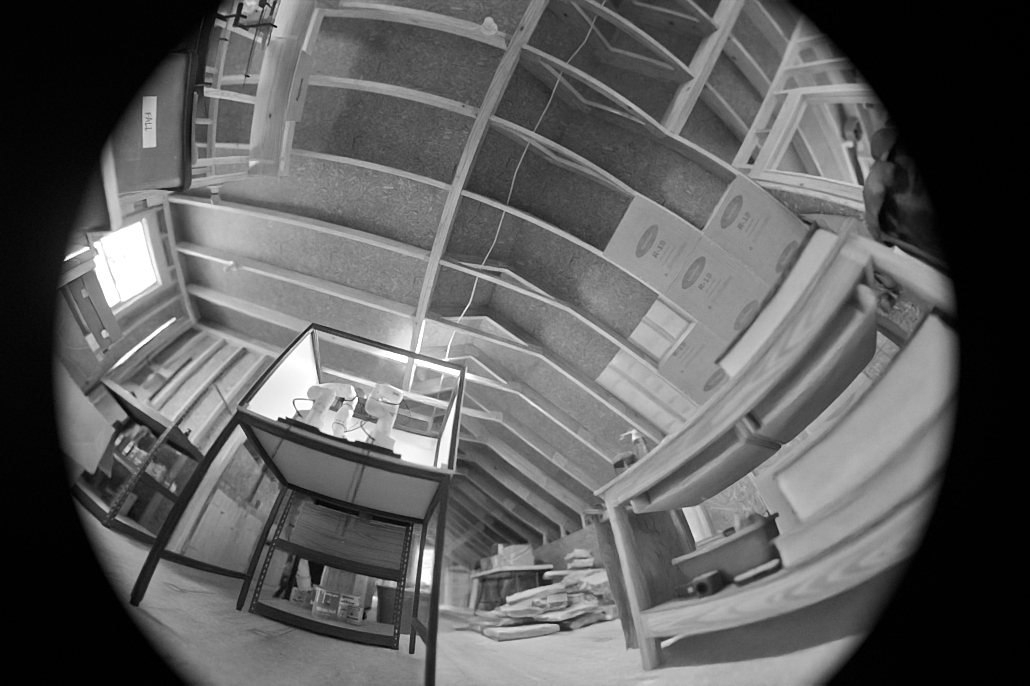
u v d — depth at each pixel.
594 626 1.410
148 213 0.861
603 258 2.187
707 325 1.727
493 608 3.859
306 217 1.711
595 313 2.431
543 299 2.255
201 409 1.521
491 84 1.131
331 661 0.461
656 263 1.784
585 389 2.544
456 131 1.454
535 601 1.643
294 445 0.891
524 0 0.778
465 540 6.301
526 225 2.430
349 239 1.911
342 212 1.750
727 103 1.105
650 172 1.662
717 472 0.692
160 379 1.349
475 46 1.027
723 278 1.536
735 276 1.474
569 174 2.012
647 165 1.649
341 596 1.117
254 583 1.334
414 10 0.714
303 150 1.309
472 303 2.876
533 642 1.150
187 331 1.895
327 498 1.280
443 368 2.787
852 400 0.795
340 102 1.166
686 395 2.013
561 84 1.317
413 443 1.922
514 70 1.234
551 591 2.097
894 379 0.178
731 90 1.015
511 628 1.395
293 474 1.109
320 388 1.085
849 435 0.262
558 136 1.857
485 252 2.463
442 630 1.598
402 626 1.266
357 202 1.718
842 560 0.173
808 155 1.083
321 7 0.470
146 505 0.685
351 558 1.176
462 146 1.532
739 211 1.278
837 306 0.332
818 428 1.001
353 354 2.730
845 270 0.304
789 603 0.229
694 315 1.760
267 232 1.716
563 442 3.242
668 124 1.287
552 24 0.991
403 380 3.018
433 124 1.402
